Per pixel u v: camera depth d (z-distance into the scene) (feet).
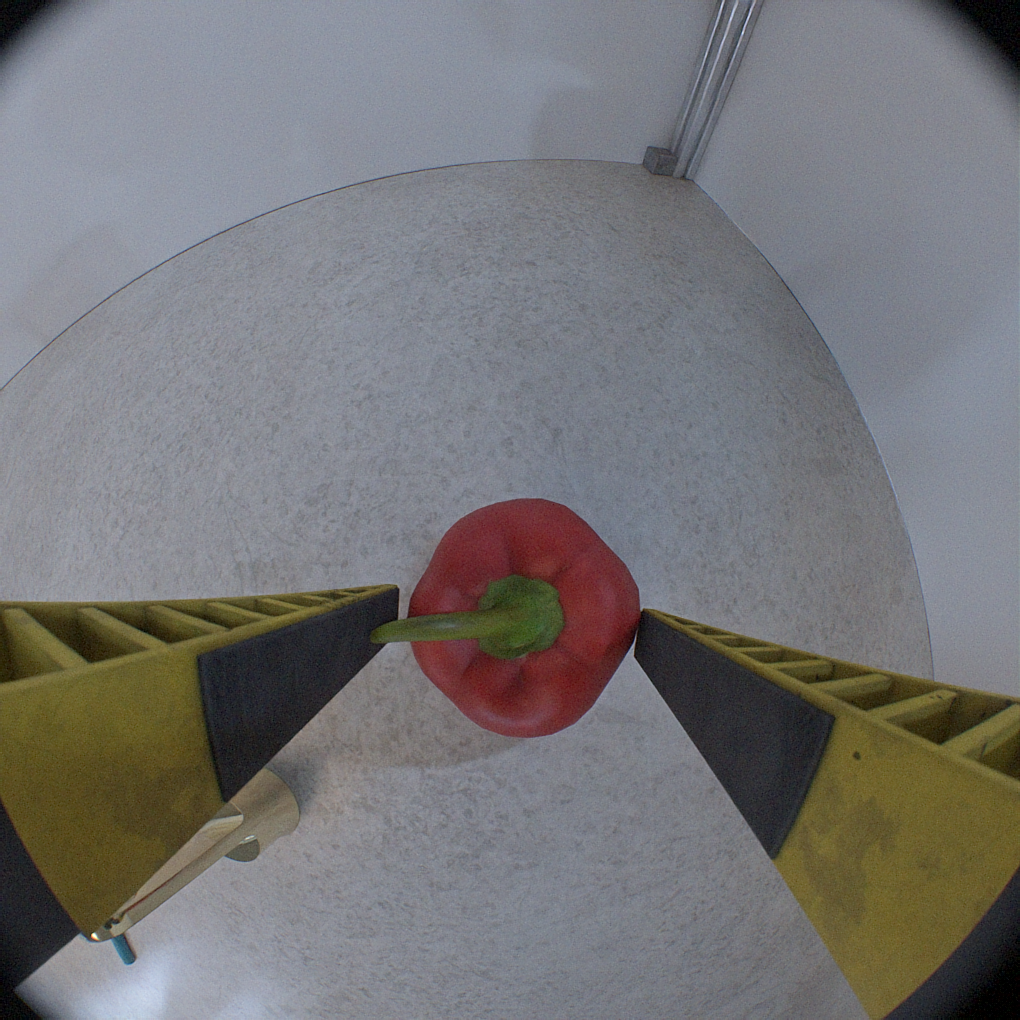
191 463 0.616
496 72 0.598
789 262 0.754
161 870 0.195
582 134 0.839
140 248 0.713
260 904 0.385
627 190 0.887
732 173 0.772
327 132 0.668
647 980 0.348
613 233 0.808
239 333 0.703
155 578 0.552
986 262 0.216
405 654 0.541
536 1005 0.334
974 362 0.334
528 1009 0.330
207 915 0.352
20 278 0.452
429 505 0.602
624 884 0.432
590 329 0.706
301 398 0.653
